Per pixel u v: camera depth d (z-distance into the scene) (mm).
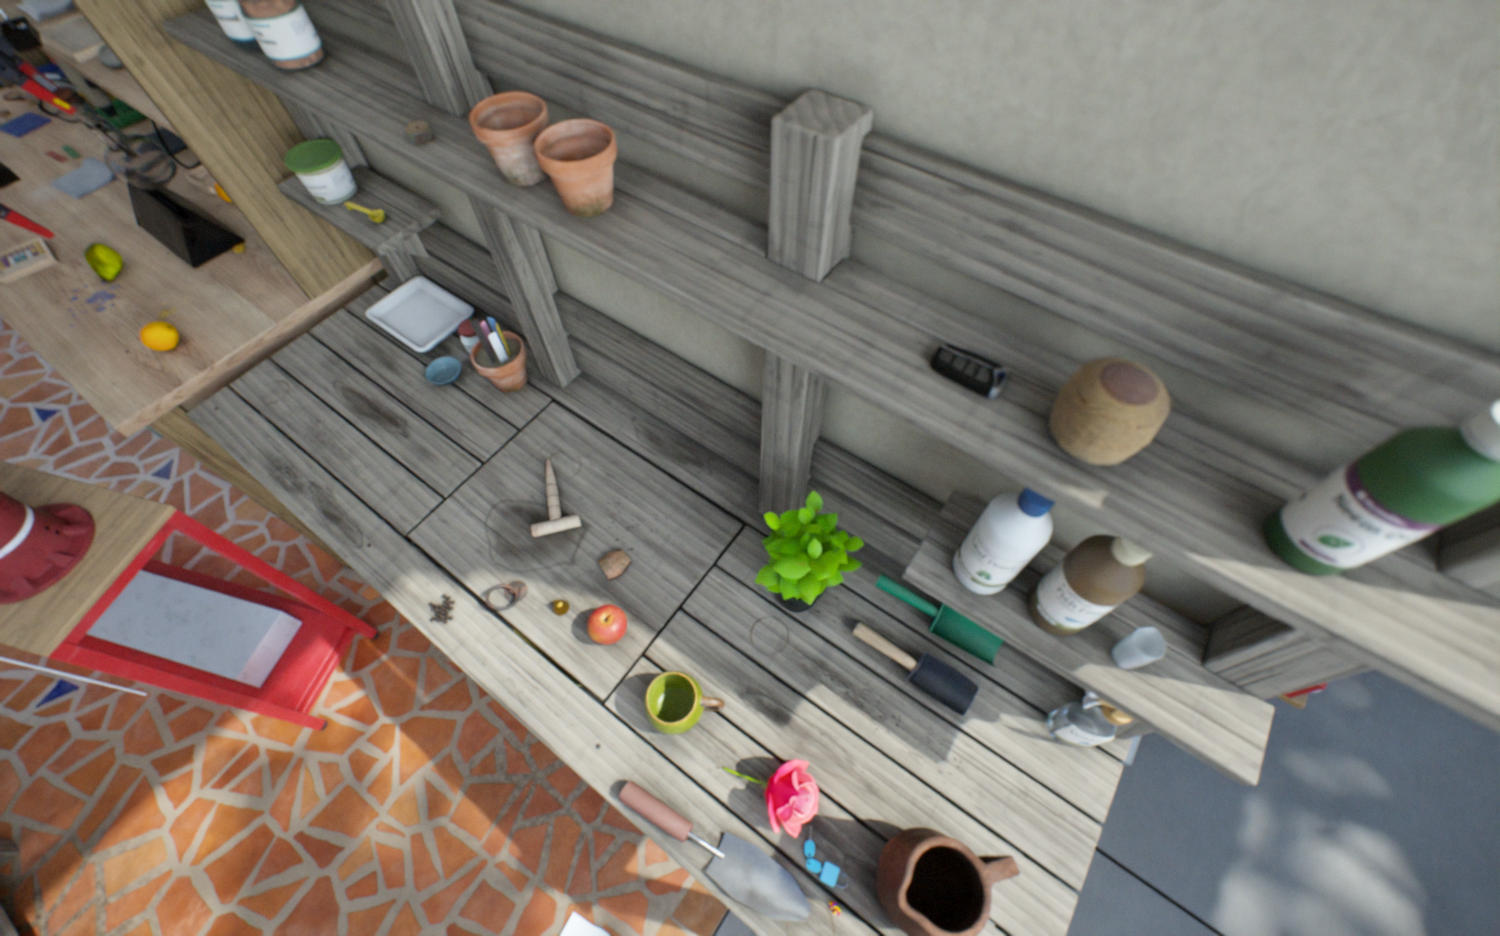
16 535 1112
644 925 1556
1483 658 452
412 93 909
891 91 558
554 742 991
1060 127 496
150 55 1090
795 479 1039
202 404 1376
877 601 1117
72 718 1838
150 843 1661
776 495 1117
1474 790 1706
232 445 1314
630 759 977
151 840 1665
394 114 878
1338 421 505
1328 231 441
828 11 541
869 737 992
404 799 1713
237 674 1661
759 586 1135
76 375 1399
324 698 1864
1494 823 1663
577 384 1398
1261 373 514
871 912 866
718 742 990
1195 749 692
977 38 487
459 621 1101
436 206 1302
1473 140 372
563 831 1670
